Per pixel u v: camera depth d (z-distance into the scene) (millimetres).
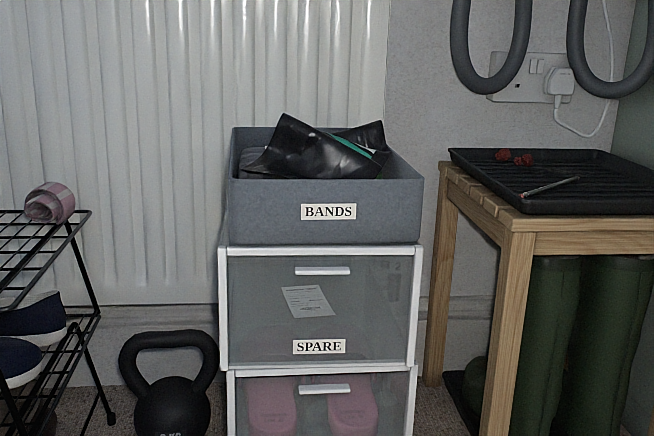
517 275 839
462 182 1006
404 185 682
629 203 827
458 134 1153
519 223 812
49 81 949
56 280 1045
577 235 839
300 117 1006
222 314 699
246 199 665
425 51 1101
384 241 700
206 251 1062
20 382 755
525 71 1094
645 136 1065
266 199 668
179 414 990
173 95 975
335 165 766
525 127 1163
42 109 960
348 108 1017
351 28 979
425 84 1119
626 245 852
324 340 720
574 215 833
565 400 1042
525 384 946
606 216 833
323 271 680
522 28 1048
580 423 1000
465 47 996
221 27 959
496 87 1050
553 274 881
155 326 1185
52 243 1025
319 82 1000
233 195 665
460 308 1247
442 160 1165
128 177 1010
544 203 811
